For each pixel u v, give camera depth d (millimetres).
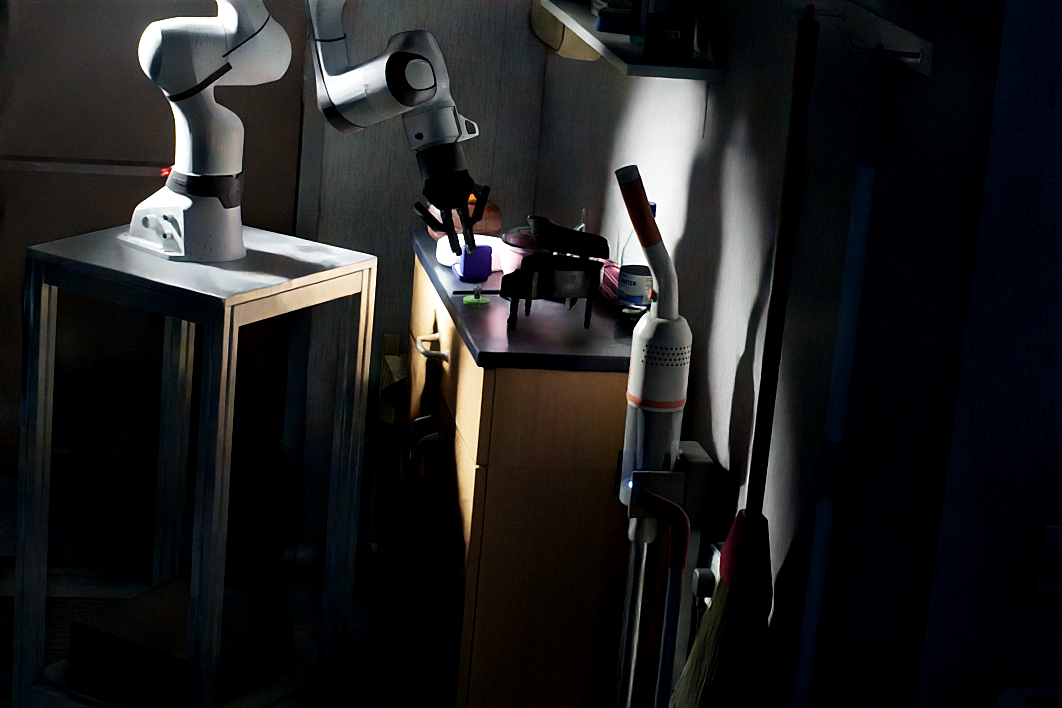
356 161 5222
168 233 4248
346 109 4071
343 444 4439
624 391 3937
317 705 4491
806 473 3378
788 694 3409
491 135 5255
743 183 3740
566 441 3941
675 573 3485
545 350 3912
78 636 4403
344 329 4391
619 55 3914
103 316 5213
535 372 3906
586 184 4805
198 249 4236
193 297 4062
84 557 5328
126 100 5115
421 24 5176
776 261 3335
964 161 2845
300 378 5301
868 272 3161
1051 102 2771
